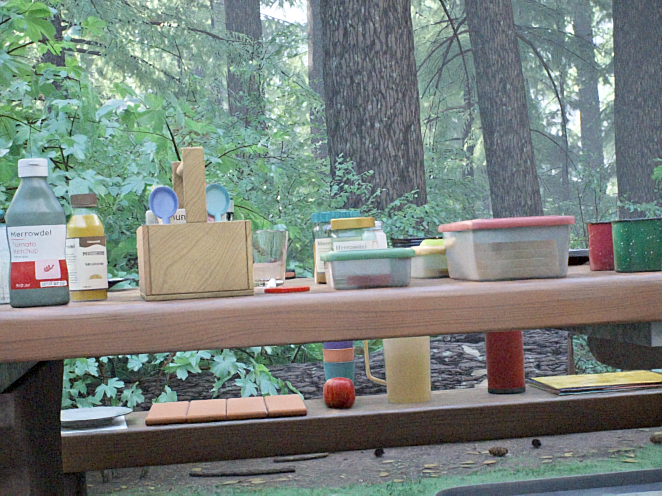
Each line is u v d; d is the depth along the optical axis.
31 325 1.555
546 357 5.684
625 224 1.745
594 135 27.693
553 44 17.349
